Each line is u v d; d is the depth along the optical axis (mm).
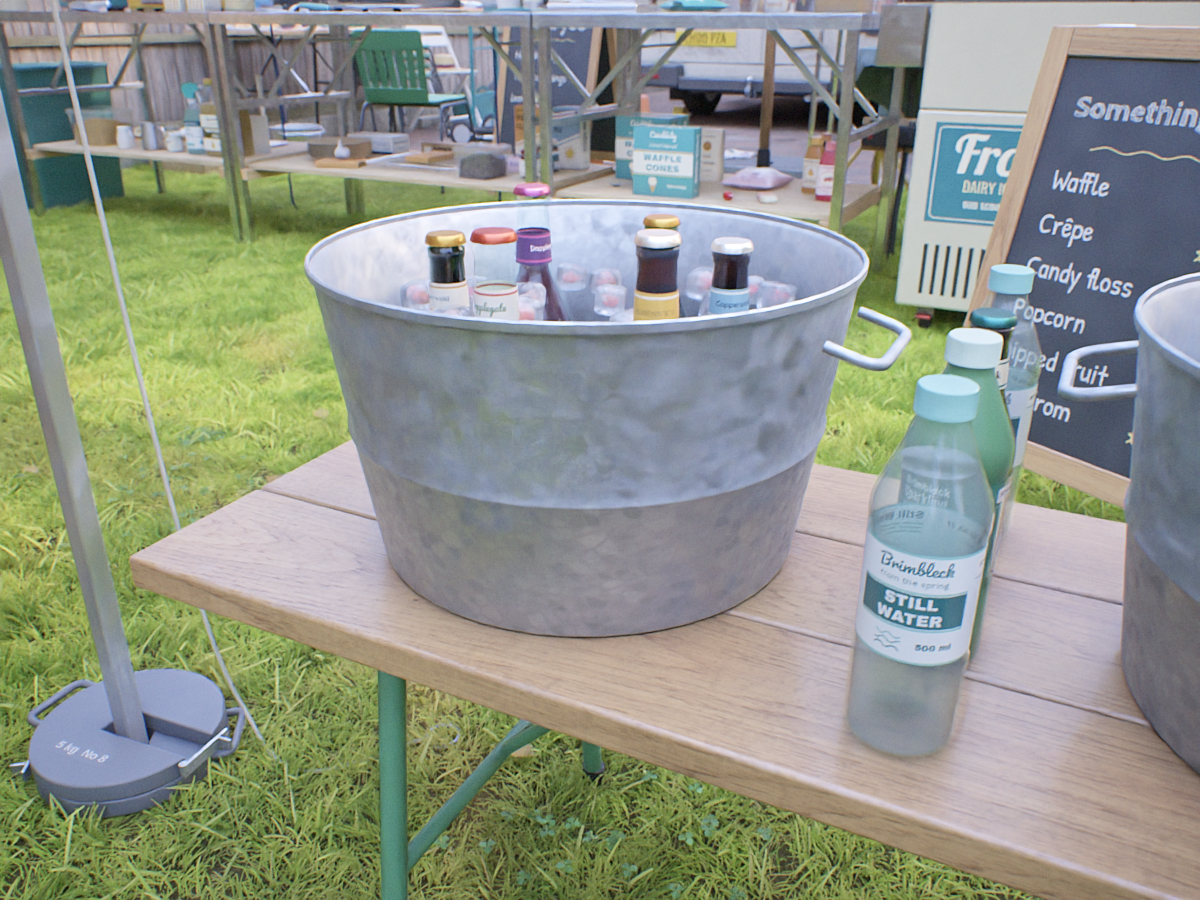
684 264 900
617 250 914
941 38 2540
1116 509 1834
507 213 892
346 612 698
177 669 1397
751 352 585
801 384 633
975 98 2554
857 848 1088
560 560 633
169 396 2363
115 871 1058
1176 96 1436
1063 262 1577
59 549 1681
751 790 567
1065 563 764
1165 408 523
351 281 776
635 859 1075
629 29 10908
